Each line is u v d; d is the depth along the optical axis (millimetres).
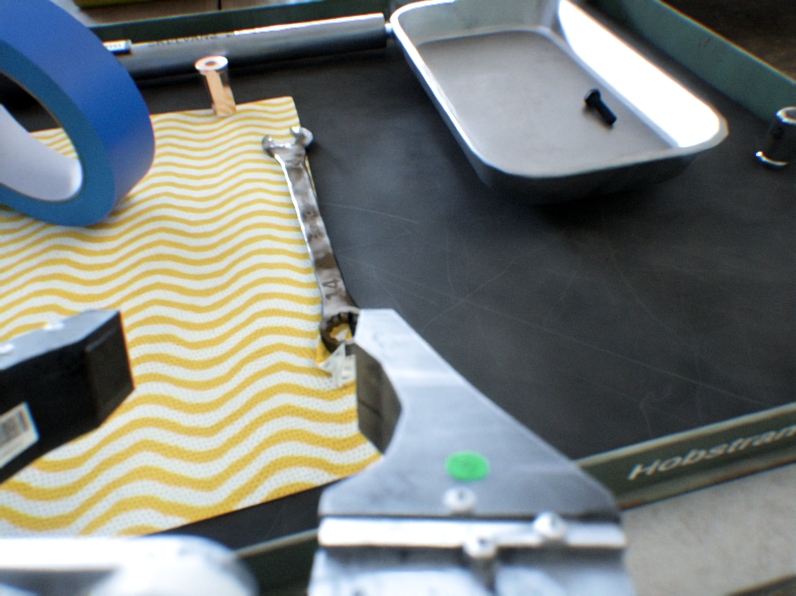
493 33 425
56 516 187
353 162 334
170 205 308
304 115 376
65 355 126
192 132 363
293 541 153
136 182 287
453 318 245
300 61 437
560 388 218
